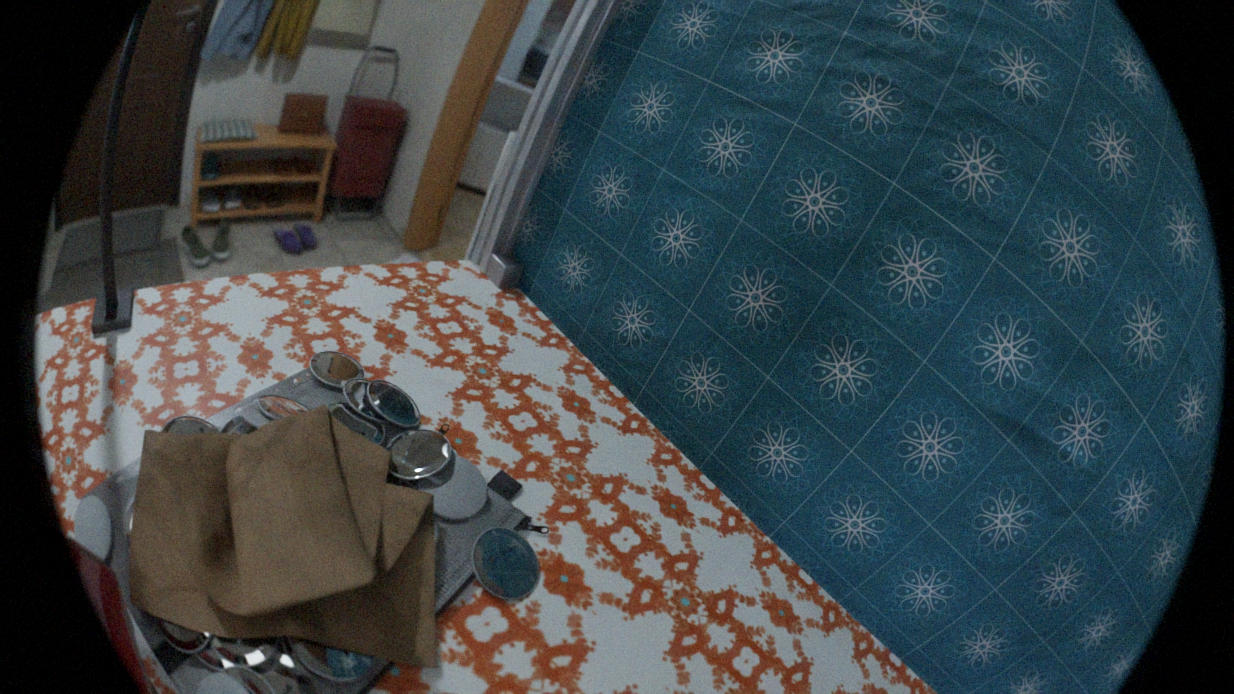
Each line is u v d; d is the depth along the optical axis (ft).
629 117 1.748
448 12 6.619
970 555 1.162
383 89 7.511
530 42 12.018
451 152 7.230
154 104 3.892
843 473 1.429
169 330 1.026
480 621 0.956
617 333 1.933
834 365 1.412
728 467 1.698
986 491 1.129
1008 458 1.080
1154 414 0.719
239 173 5.694
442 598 0.927
